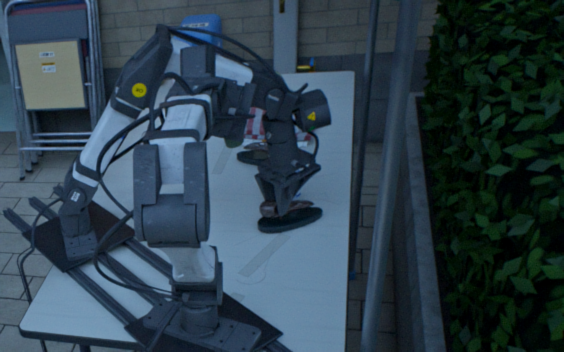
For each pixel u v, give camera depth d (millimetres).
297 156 1282
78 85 3036
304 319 1144
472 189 1318
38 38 3027
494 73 1338
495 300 1009
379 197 892
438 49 1833
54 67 3034
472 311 1228
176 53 1160
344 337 1093
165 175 845
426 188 1842
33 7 3075
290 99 1181
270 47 2861
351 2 2644
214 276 1030
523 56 1366
